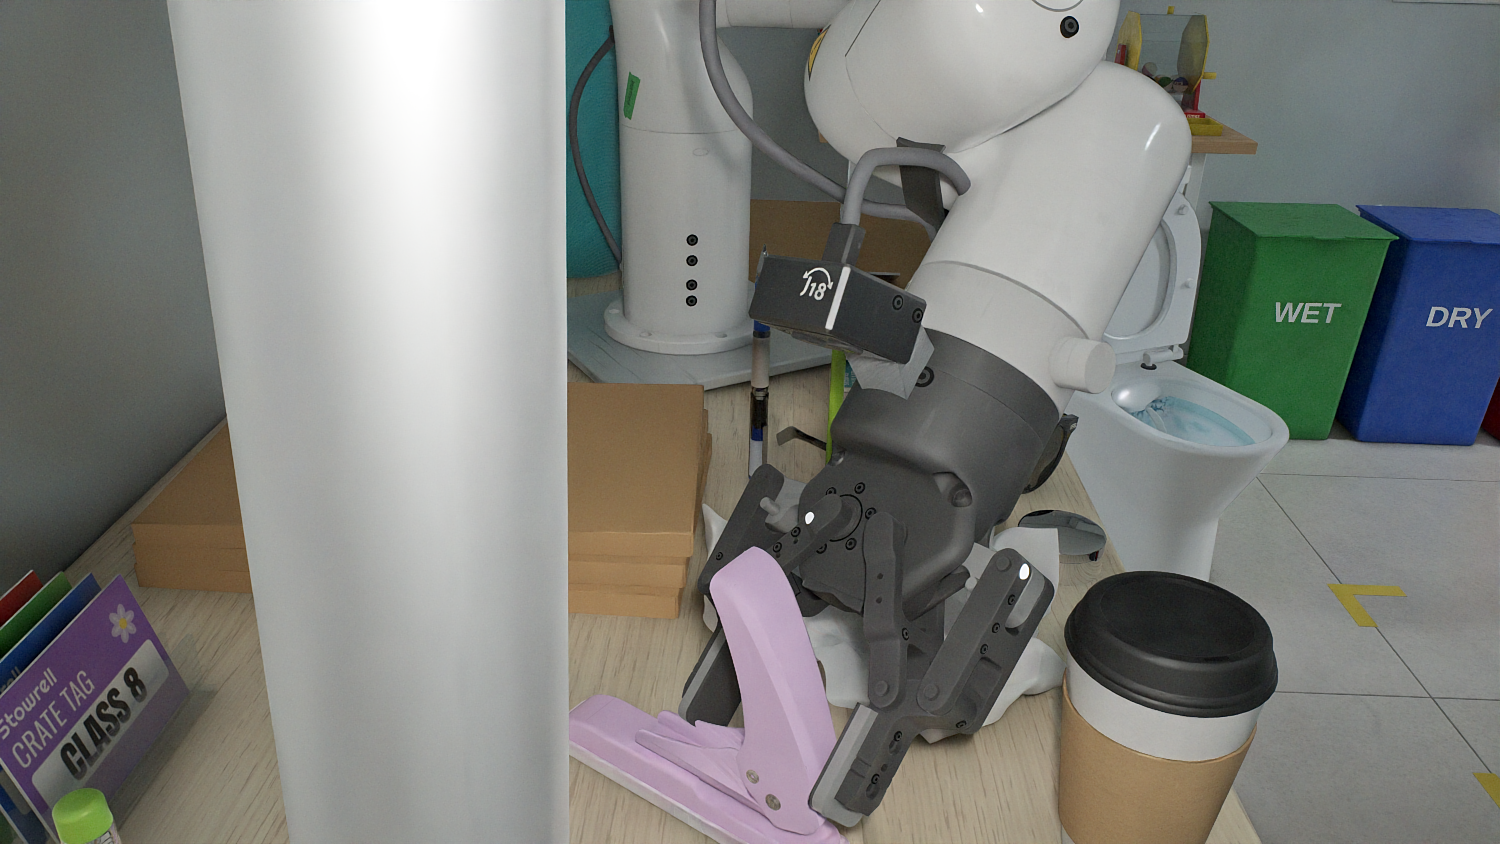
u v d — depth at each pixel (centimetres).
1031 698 49.0
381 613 6.0
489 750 6.6
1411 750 176.9
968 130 39.6
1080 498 65.2
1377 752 176.4
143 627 45.7
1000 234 40.8
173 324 67.2
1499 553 230.7
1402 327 262.5
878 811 42.8
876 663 37.7
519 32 5.2
